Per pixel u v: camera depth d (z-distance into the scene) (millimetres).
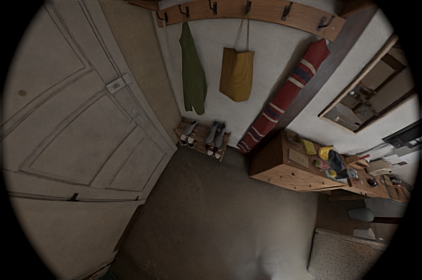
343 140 519
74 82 242
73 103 266
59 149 235
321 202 926
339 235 407
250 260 650
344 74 269
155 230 864
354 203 737
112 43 320
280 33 320
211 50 550
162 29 500
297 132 755
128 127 663
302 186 837
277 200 1075
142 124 794
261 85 610
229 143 1476
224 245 789
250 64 502
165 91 933
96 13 176
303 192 1081
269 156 917
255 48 440
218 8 319
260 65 507
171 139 1369
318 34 225
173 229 896
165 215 997
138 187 922
